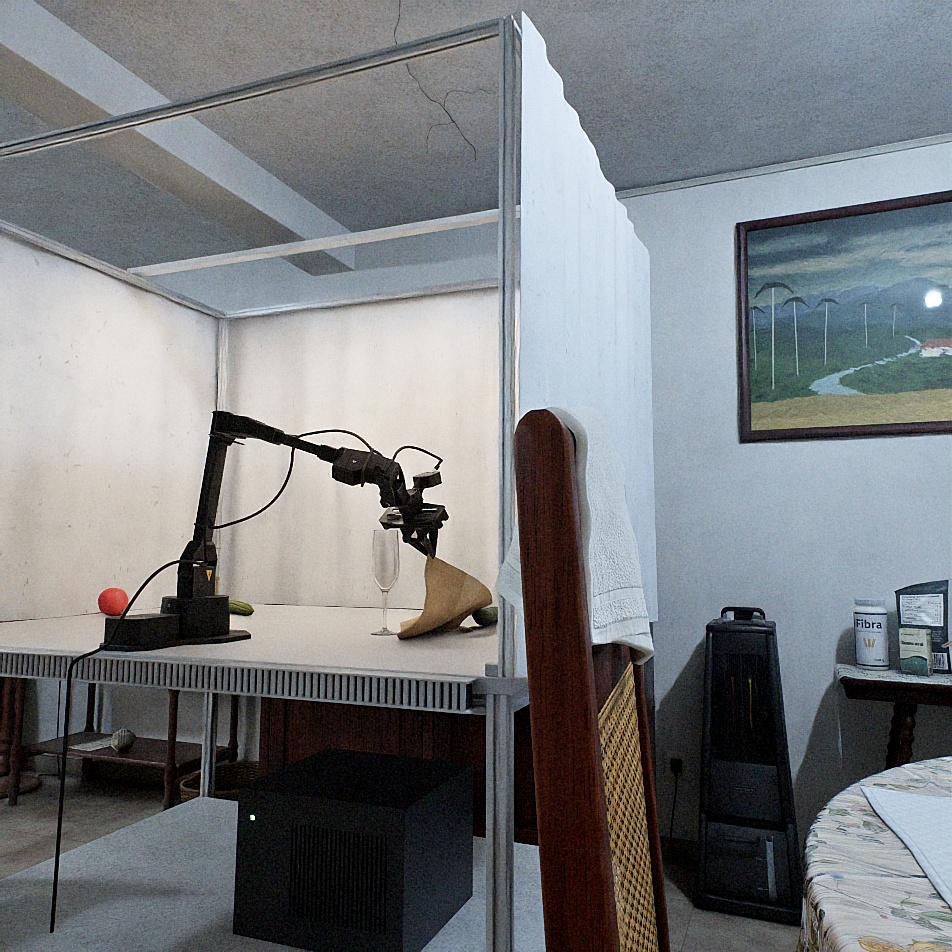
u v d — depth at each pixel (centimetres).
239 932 162.6
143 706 348.7
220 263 222.9
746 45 206.8
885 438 249.4
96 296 223.9
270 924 160.1
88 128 151.2
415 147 257.8
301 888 158.2
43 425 207.6
